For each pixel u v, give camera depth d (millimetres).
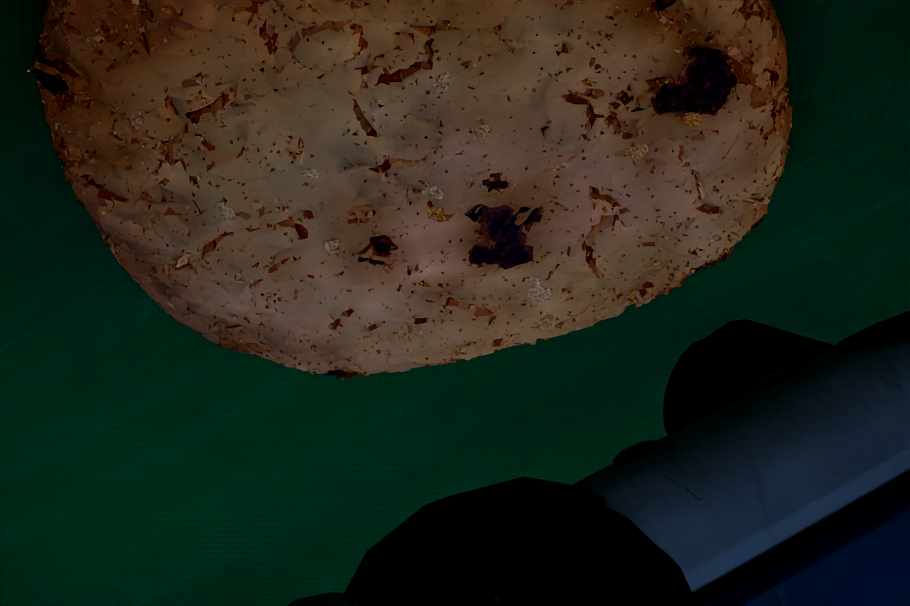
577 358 287
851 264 277
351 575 322
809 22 244
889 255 276
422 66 224
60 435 291
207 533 311
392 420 294
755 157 242
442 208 240
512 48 223
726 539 101
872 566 103
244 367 283
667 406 159
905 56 250
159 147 233
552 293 254
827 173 264
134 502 304
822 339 288
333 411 292
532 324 259
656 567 99
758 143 241
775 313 283
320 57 221
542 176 238
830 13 244
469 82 226
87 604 323
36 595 320
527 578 97
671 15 224
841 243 274
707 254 254
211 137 230
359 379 287
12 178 254
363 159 233
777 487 103
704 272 276
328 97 226
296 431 294
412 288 250
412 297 252
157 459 297
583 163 237
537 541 98
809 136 258
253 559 317
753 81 234
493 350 265
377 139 232
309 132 230
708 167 241
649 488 102
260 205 238
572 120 231
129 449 295
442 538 100
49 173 254
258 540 313
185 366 282
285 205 239
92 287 269
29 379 282
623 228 246
